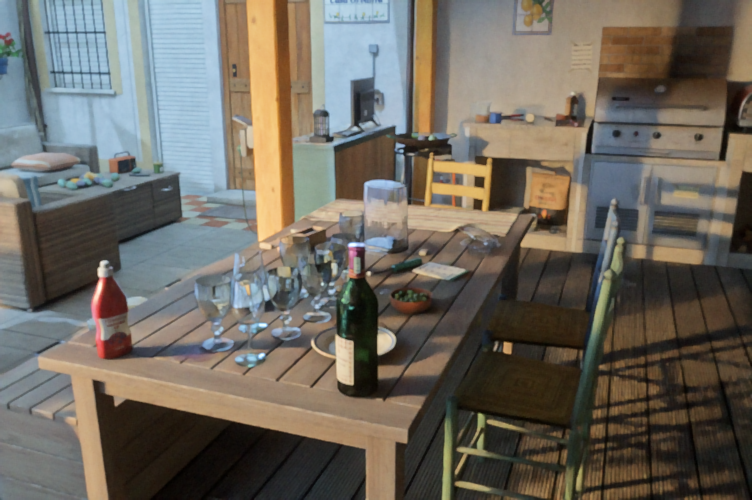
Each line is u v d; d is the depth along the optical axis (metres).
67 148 6.169
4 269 3.711
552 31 5.215
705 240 4.619
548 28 5.210
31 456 1.991
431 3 5.254
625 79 4.758
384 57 5.723
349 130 4.973
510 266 2.867
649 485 2.322
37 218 3.718
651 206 4.677
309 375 1.483
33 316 3.739
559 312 2.634
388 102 5.819
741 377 3.080
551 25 5.197
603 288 1.733
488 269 2.187
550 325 2.518
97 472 1.677
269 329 1.722
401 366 1.528
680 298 4.046
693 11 4.856
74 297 4.022
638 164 4.631
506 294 2.908
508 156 4.918
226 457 2.473
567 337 2.411
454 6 5.413
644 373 3.115
